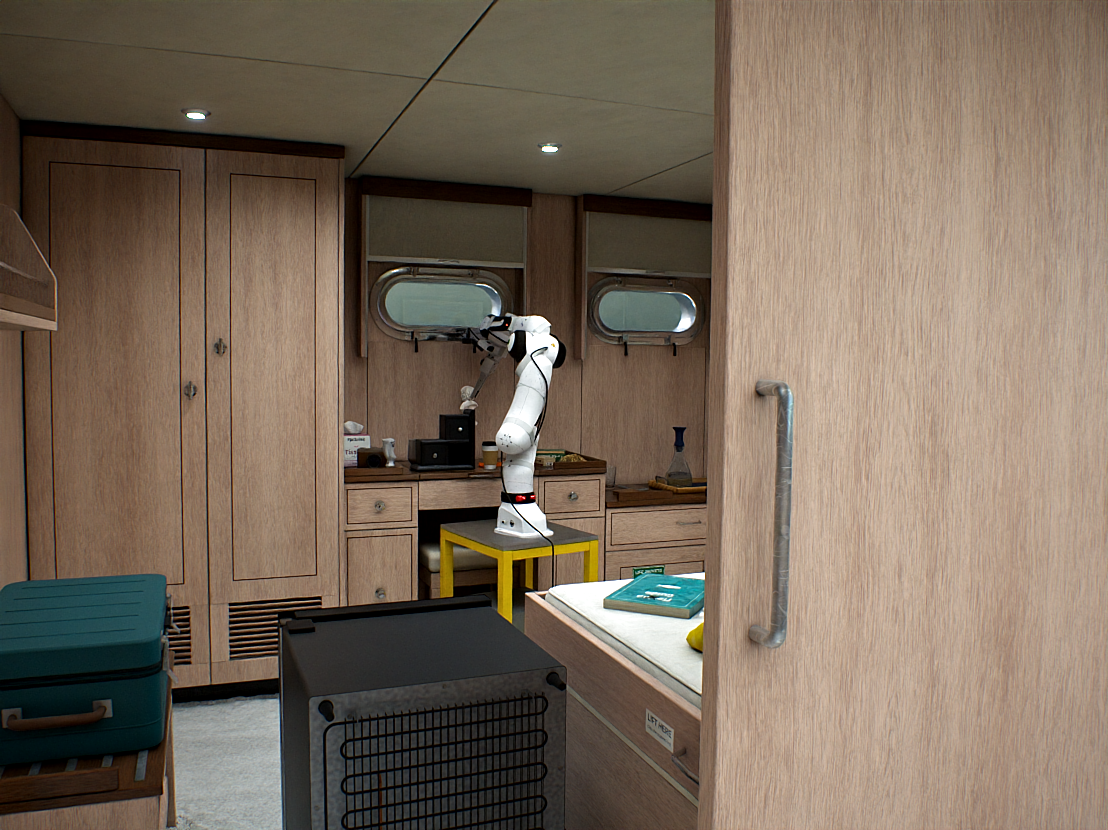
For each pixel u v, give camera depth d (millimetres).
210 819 2282
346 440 3554
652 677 1746
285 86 2403
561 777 1758
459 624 2010
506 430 3135
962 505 890
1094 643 977
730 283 777
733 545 793
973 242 877
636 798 1768
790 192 795
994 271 889
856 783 862
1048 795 965
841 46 806
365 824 1611
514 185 3783
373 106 2599
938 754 899
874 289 835
